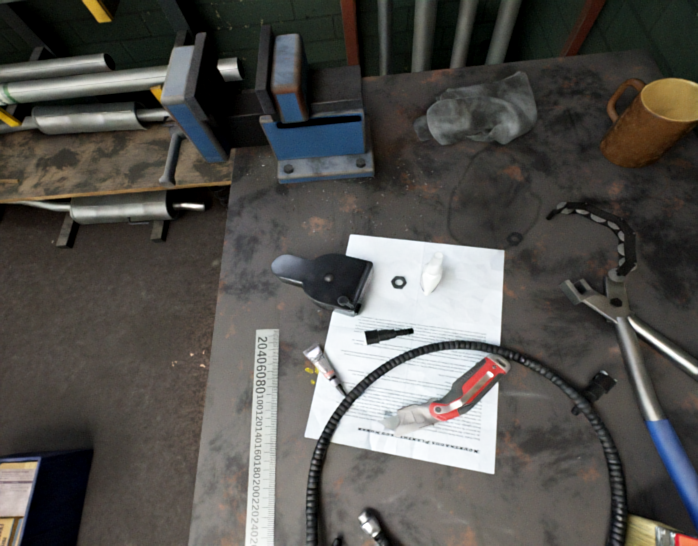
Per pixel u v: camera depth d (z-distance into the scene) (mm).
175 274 1540
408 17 1075
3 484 1181
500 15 927
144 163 1248
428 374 426
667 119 424
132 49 1147
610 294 434
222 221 1624
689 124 424
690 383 396
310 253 506
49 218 1731
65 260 1625
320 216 529
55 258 1635
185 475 1226
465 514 369
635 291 441
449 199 519
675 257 453
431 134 564
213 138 486
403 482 386
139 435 1292
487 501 372
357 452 402
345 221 522
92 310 1511
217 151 508
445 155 550
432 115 537
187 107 431
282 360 451
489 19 1087
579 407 378
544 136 546
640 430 383
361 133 500
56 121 1236
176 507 1190
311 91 462
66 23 1064
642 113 439
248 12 1048
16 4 985
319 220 527
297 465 402
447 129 539
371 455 399
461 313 451
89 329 1478
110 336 1456
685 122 421
